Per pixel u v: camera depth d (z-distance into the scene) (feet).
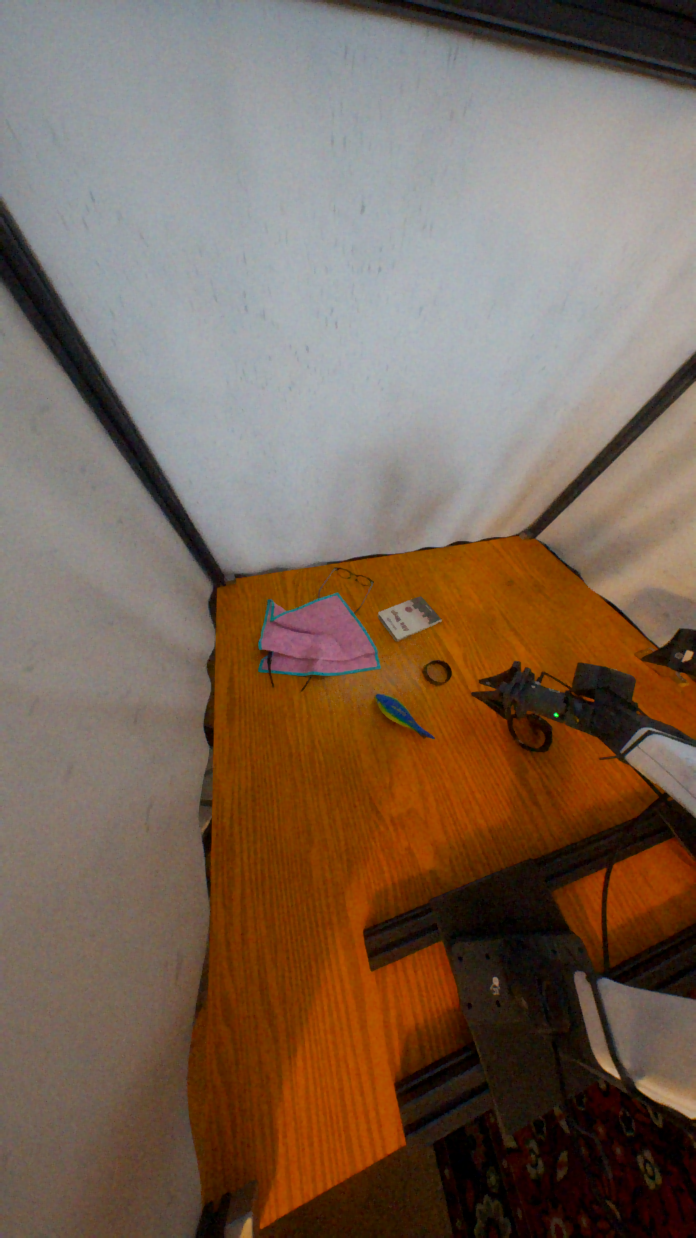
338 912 1.321
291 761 1.713
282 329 1.211
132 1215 0.742
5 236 0.813
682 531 2.060
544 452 2.235
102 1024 0.719
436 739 1.824
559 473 2.502
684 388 1.881
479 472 2.257
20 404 0.904
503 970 1.142
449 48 0.792
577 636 2.391
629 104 0.935
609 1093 2.315
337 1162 0.953
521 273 1.249
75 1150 0.594
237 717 1.866
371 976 1.205
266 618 2.384
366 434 1.746
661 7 0.752
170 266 1.003
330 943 1.259
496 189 1.038
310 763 1.710
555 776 1.713
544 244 1.182
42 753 0.724
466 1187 2.057
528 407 1.832
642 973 1.183
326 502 2.171
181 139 0.819
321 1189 0.924
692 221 1.244
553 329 1.486
